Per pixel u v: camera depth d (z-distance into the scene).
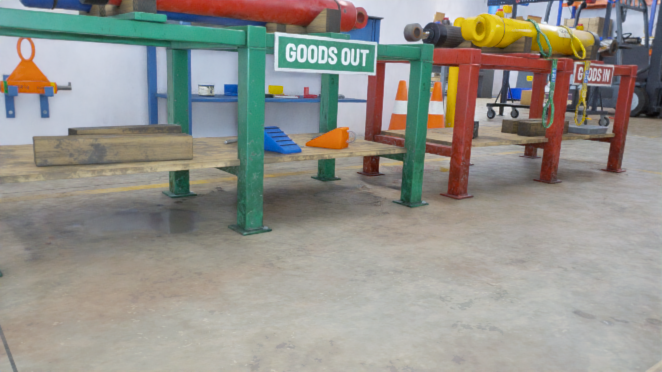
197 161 1.526
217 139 2.017
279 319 1.060
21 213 1.706
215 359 0.904
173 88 1.932
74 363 0.872
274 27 1.914
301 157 1.727
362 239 1.600
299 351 0.942
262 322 1.044
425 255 1.482
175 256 1.384
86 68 2.951
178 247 1.454
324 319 1.069
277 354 0.929
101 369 0.859
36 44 2.781
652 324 1.115
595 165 3.301
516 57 2.288
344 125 4.170
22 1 1.501
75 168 1.345
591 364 0.944
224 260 1.372
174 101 1.943
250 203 1.595
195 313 1.069
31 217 1.668
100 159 1.416
